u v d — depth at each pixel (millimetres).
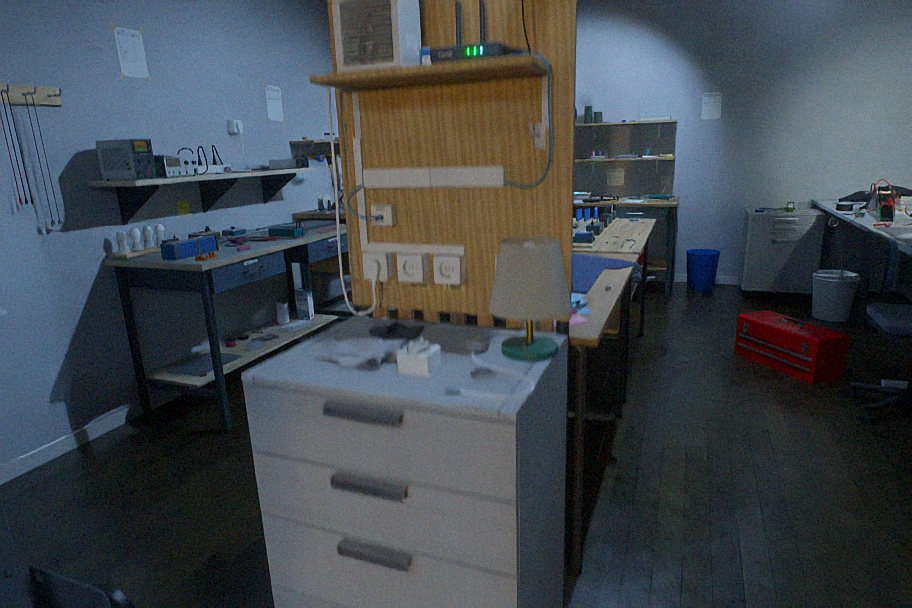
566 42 1205
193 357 3074
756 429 2522
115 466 2407
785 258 4334
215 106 3203
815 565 1712
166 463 2416
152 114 2836
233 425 2735
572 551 1700
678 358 3375
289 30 3733
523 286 1145
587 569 1729
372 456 1114
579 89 5103
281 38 3667
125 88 2693
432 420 1040
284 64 3710
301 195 3963
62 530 2001
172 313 3028
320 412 1134
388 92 1381
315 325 3567
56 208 2437
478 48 1131
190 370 2864
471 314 1609
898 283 4591
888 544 1789
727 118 4737
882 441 2387
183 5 2961
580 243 2771
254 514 2051
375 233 1495
